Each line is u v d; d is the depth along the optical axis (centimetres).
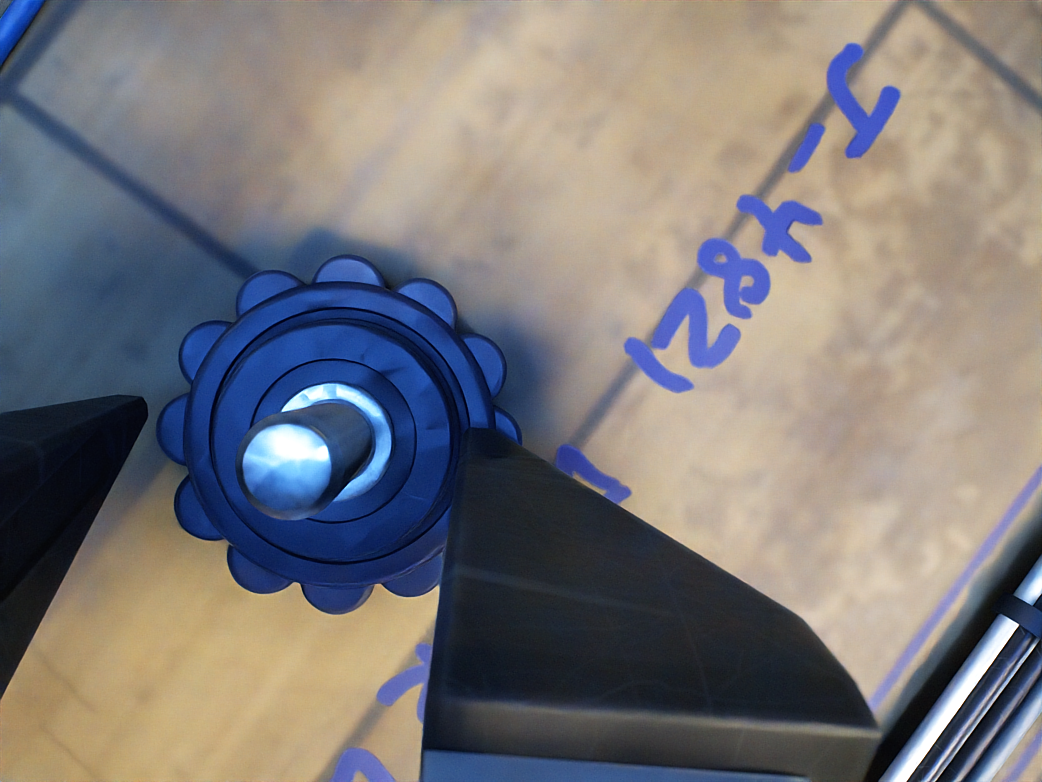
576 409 12.5
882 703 13.1
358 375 9.9
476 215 12.2
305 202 12.0
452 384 10.8
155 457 12.0
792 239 12.5
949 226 12.9
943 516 13.1
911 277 12.8
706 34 12.4
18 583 7.5
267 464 7.0
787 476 12.8
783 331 12.7
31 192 11.6
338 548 9.9
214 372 10.5
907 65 12.7
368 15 11.9
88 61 11.6
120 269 11.8
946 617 13.1
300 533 9.9
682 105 12.4
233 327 10.5
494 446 9.4
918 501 13.0
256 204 11.9
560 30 12.2
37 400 11.8
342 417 8.3
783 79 12.5
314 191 12.0
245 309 10.6
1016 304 13.0
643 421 12.6
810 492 12.9
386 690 12.3
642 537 6.8
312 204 12.0
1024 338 13.1
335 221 12.0
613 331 12.5
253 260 12.0
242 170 11.9
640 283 12.5
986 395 13.0
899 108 12.7
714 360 12.5
